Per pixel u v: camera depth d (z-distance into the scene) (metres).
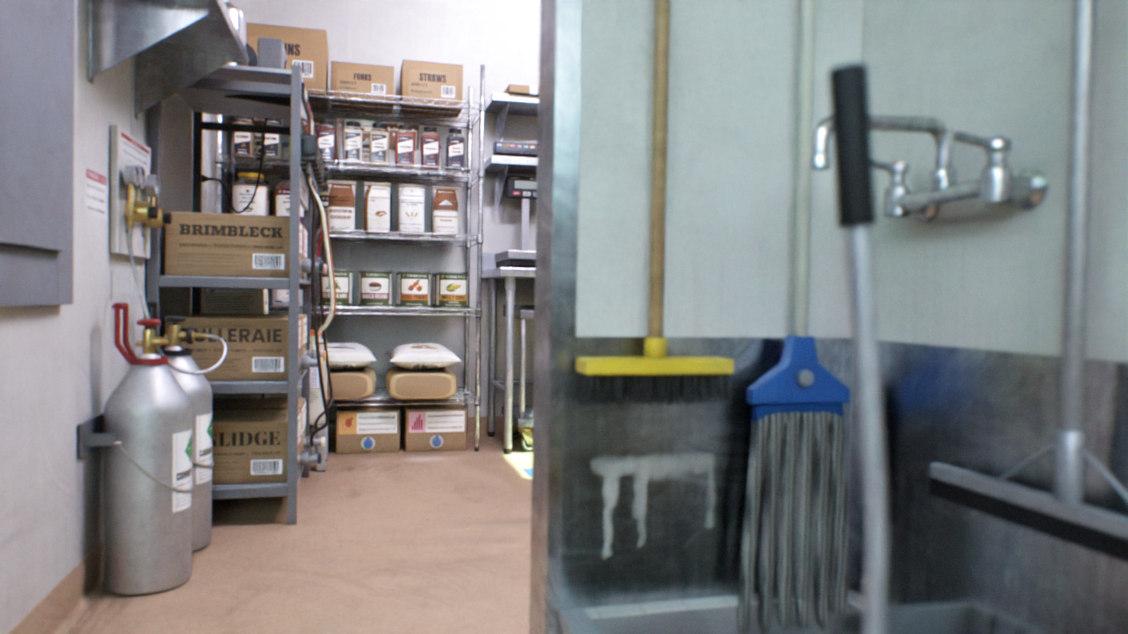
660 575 1.356
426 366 3.774
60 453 1.795
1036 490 1.004
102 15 1.961
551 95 1.310
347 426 3.803
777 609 1.364
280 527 2.594
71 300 1.780
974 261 1.160
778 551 1.359
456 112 4.069
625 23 1.314
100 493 2.082
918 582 1.263
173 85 2.388
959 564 1.177
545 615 1.311
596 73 1.304
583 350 1.310
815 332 1.421
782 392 1.331
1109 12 0.953
